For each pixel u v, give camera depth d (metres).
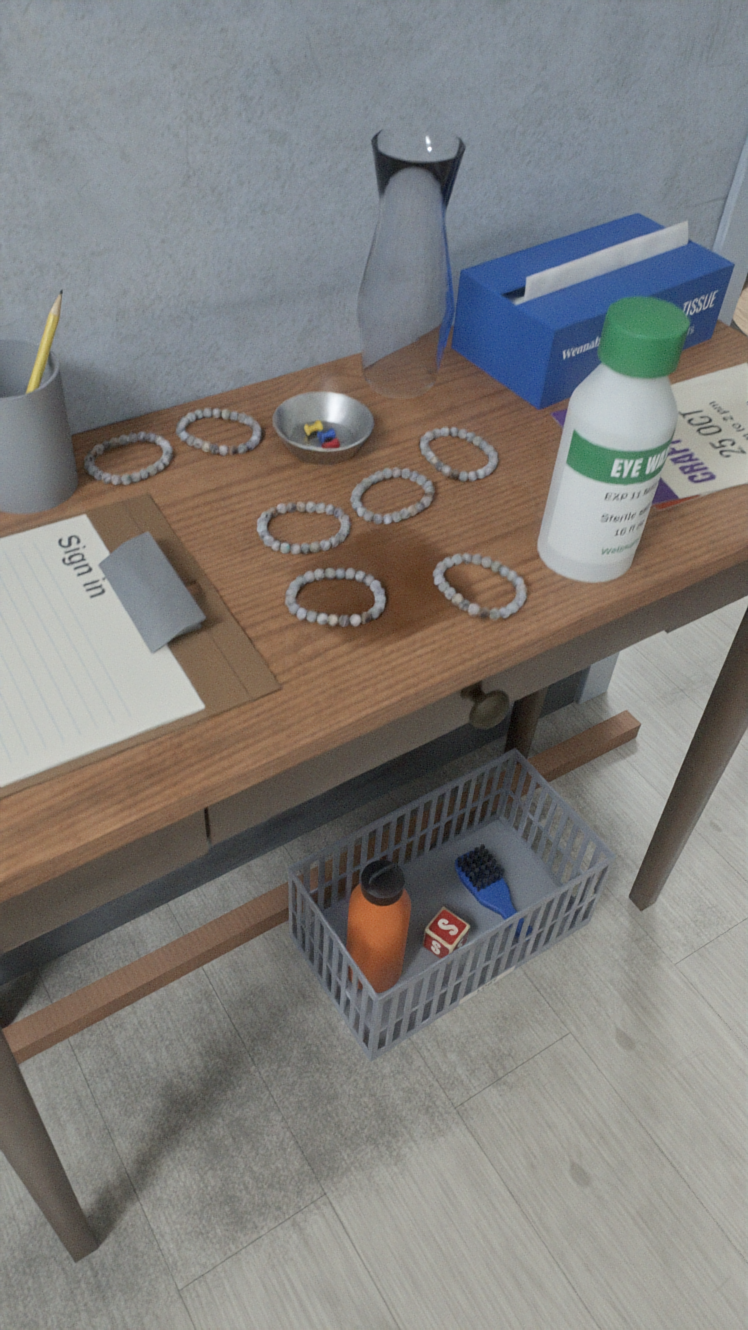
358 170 0.848
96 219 0.758
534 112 0.906
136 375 0.859
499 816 1.526
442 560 0.774
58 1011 1.275
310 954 1.372
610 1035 1.323
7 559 0.744
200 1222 1.156
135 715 0.651
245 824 0.733
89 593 0.724
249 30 0.730
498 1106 1.256
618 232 0.990
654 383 0.665
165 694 0.664
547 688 1.487
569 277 0.908
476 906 1.432
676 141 1.019
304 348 0.934
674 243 0.968
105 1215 1.156
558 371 0.898
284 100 0.777
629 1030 1.329
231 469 0.837
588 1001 1.352
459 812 1.441
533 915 1.427
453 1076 1.278
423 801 1.355
